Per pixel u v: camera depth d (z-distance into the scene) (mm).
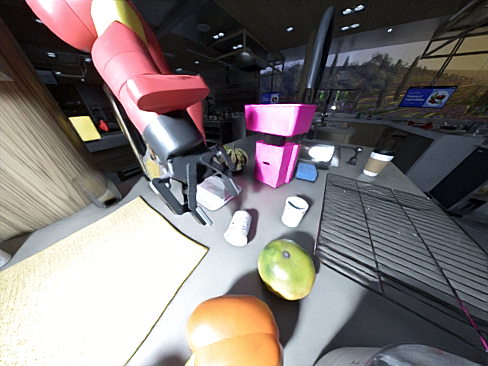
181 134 145
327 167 504
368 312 141
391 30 1982
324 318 140
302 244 226
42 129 242
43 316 135
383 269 181
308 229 254
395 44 2402
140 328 131
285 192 368
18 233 238
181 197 356
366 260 194
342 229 250
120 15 110
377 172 428
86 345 118
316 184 402
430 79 2351
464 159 1187
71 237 234
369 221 264
